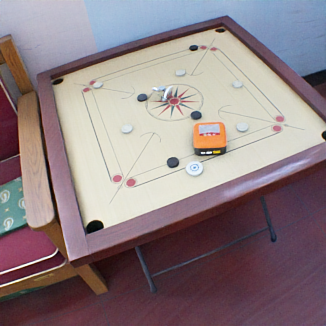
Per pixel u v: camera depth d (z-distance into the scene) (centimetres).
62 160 89.4
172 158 86.0
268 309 115.1
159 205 78.6
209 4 132.2
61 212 78.6
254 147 85.7
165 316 119.3
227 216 142.9
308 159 78.5
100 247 71.4
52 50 124.0
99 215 79.0
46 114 103.2
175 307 121.1
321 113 88.0
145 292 126.5
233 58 111.9
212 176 81.8
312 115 90.2
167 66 113.5
